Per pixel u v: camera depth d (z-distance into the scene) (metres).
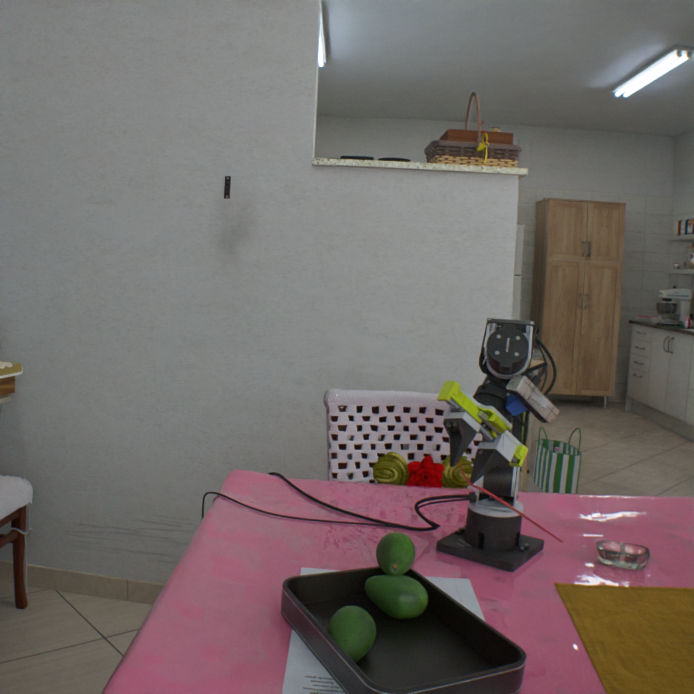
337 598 0.978
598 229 6.696
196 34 2.423
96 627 2.291
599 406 6.883
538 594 0.999
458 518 1.340
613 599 0.969
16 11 2.509
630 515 1.343
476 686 0.710
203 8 2.417
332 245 2.382
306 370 2.405
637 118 6.417
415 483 1.553
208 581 1.007
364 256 2.369
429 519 1.333
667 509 1.362
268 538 1.209
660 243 7.053
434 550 1.176
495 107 6.561
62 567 2.543
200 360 2.452
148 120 2.453
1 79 2.523
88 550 2.527
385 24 4.524
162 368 2.470
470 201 2.317
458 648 0.837
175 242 2.452
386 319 2.365
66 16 2.484
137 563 2.503
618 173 7.096
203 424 2.456
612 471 4.464
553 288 6.772
